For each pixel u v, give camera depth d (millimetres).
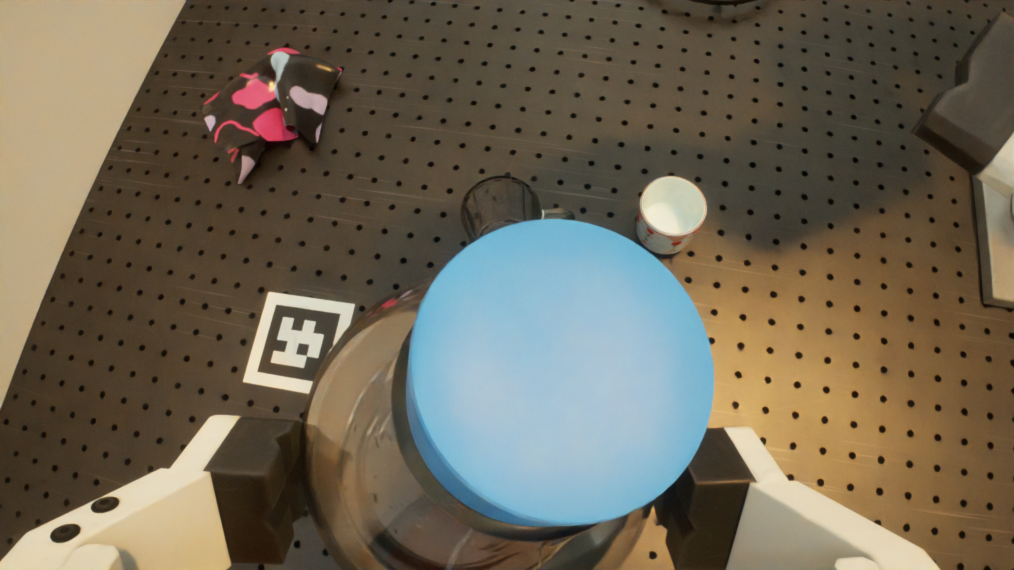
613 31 606
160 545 74
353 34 629
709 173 543
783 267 507
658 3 616
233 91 577
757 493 82
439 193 554
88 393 511
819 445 455
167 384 509
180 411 500
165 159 592
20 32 466
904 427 454
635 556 438
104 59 570
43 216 533
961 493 432
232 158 582
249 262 544
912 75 567
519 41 609
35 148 509
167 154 593
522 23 617
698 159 548
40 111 506
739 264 511
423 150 571
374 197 557
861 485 442
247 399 500
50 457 493
